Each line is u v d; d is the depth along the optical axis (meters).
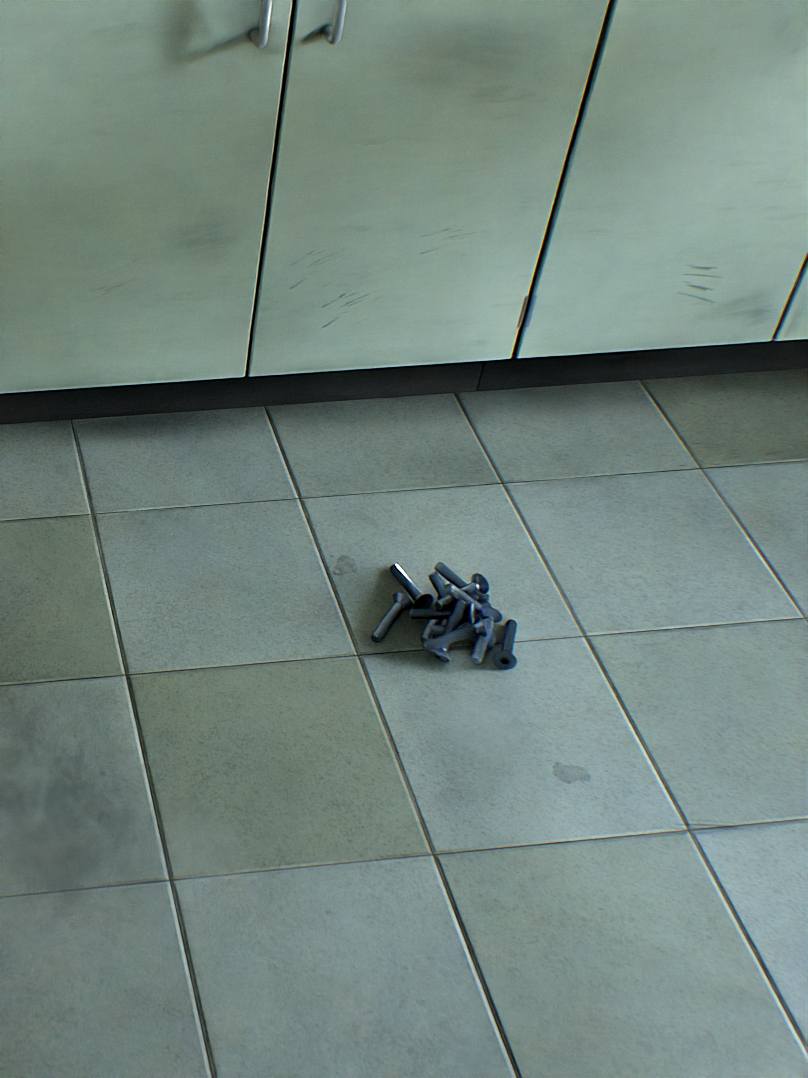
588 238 1.682
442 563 1.602
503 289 1.715
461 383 1.895
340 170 1.582
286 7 1.452
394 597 1.609
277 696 1.522
